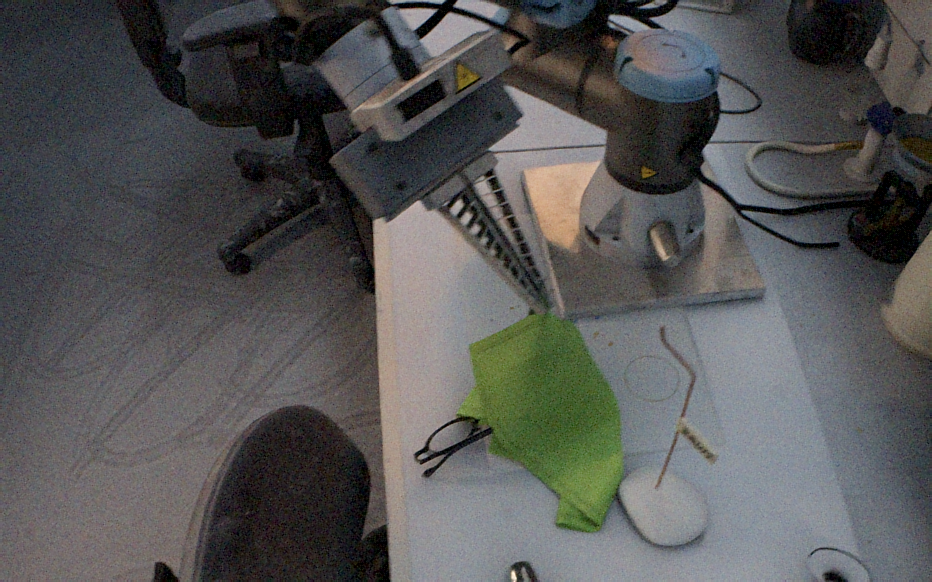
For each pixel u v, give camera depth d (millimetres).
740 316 744
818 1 817
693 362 723
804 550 656
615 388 713
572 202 778
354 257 1712
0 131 2121
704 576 648
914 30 763
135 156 2024
